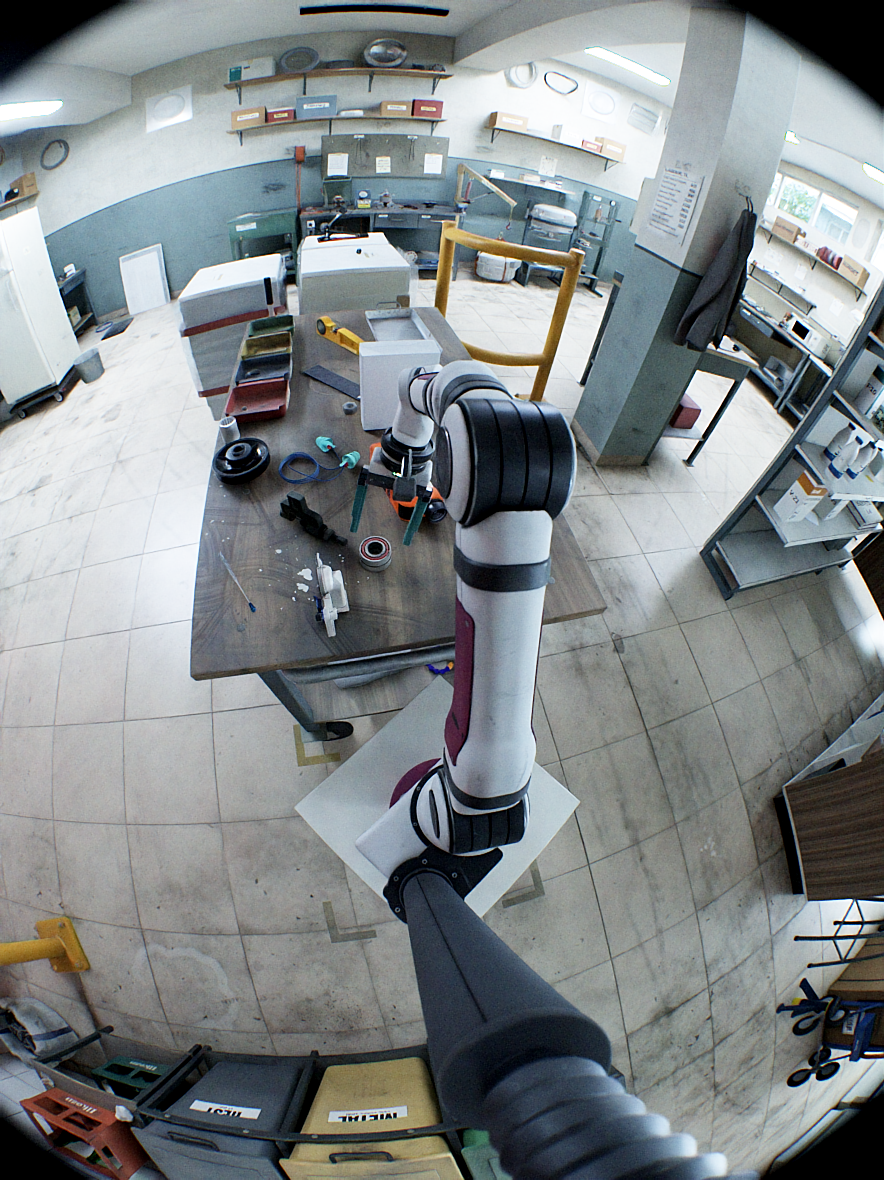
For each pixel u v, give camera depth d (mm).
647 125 2105
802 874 990
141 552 1665
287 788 1247
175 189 2325
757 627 1727
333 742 1344
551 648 1588
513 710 258
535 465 193
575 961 984
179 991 795
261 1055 687
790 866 1085
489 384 238
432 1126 362
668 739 1417
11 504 1779
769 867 1110
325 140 2362
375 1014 866
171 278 3287
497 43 985
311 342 1087
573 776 1336
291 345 1042
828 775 976
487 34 951
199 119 1646
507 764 267
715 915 1031
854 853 753
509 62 1372
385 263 1648
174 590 1582
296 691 905
